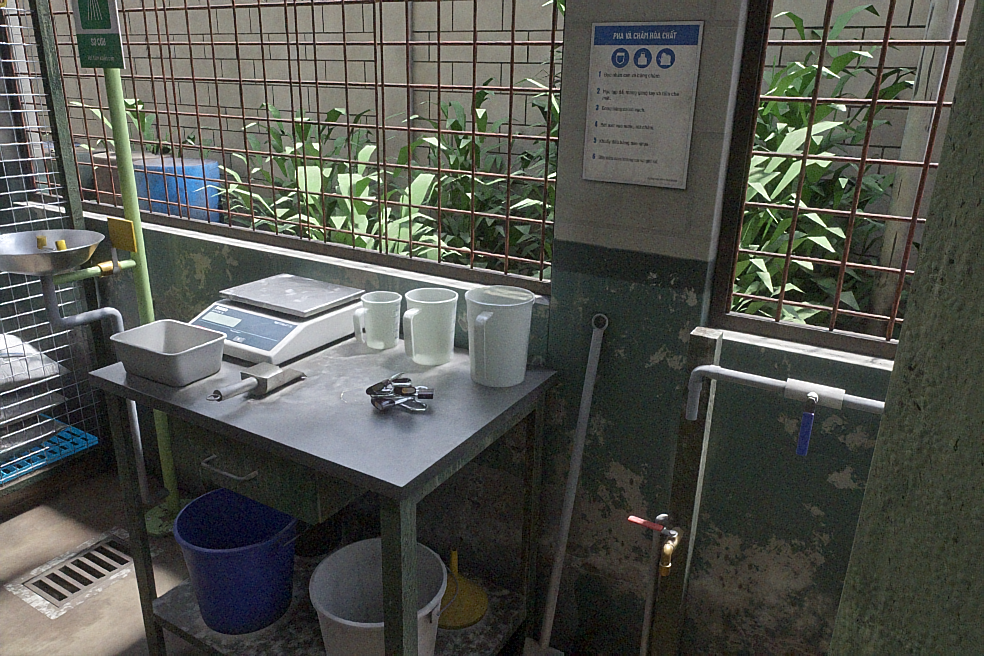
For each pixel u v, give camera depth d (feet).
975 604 1.981
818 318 11.254
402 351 5.804
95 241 6.686
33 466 8.266
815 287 11.391
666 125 4.628
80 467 8.881
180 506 8.232
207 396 4.605
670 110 4.590
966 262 1.965
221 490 6.088
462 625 5.812
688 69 4.466
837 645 2.574
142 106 17.157
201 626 5.776
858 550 2.444
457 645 5.651
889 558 2.300
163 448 7.886
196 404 4.787
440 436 4.445
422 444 4.342
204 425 4.671
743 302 10.271
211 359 5.190
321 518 4.536
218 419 4.588
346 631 4.693
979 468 1.950
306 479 4.402
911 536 2.203
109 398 5.309
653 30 4.508
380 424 4.578
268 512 6.215
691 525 4.669
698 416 4.432
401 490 3.898
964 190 1.961
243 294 5.935
